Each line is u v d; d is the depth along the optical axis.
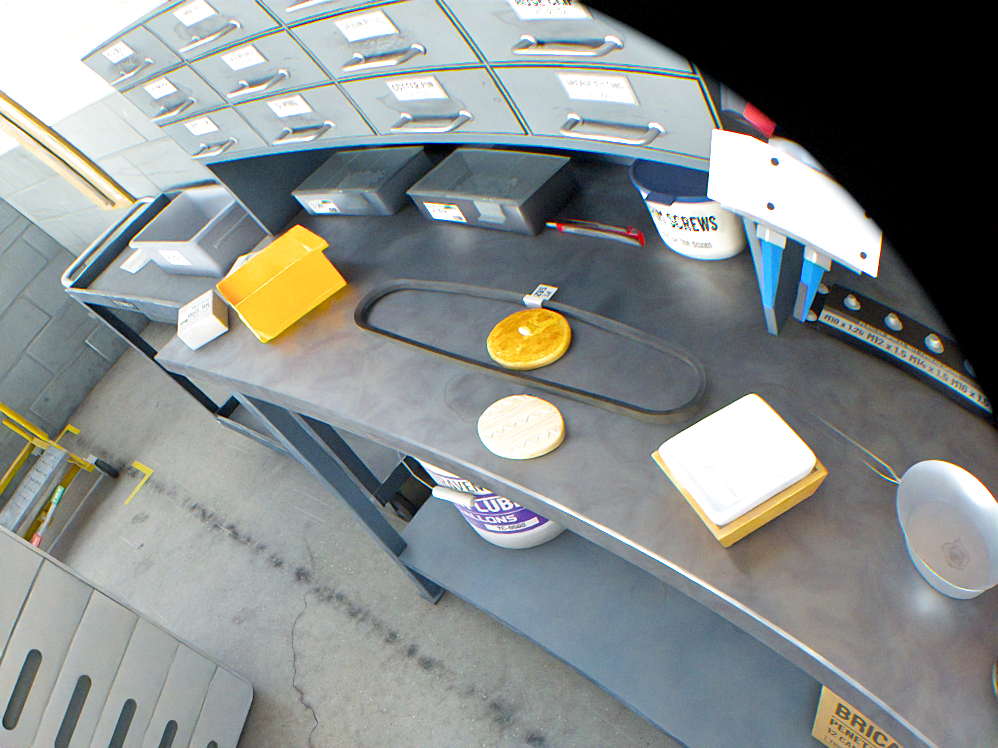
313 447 1.274
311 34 0.452
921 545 0.355
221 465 2.359
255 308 0.851
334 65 0.494
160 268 1.427
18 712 1.419
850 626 0.391
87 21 0.865
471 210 0.715
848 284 0.417
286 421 1.211
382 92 0.508
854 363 0.412
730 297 0.508
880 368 0.392
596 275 0.615
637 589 1.204
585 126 0.395
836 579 0.405
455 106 0.473
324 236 0.932
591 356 0.593
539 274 0.662
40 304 2.782
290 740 1.823
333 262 0.889
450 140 0.537
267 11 0.436
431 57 0.413
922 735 0.337
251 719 1.918
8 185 2.155
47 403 3.100
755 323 0.486
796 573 0.428
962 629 0.324
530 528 1.301
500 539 1.369
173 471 2.511
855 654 0.385
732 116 0.261
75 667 1.496
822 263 0.293
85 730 1.541
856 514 0.400
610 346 0.582
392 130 0.530
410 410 0.707
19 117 1.442
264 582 2.054
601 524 0.543
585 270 0.626
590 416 0.577
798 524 0.433
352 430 0.789
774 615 0.433
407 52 0.408
